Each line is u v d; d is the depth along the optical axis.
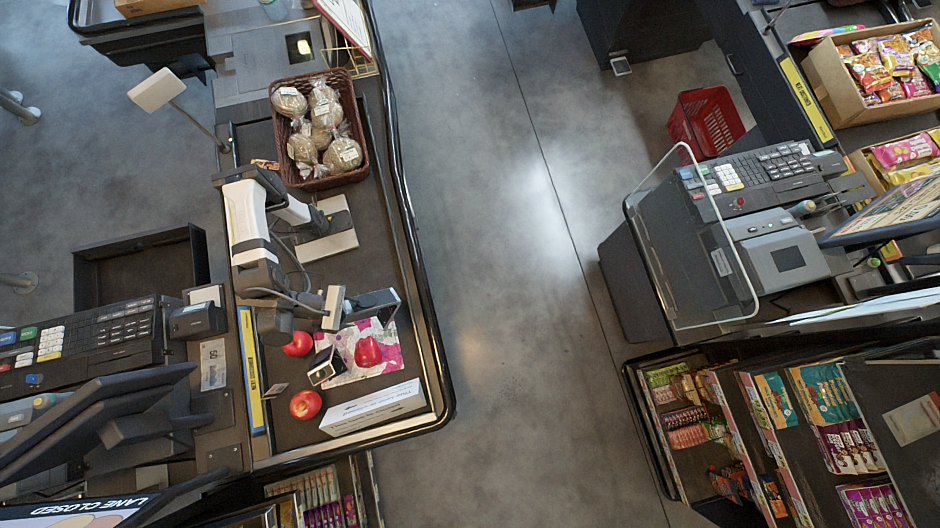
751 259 0.995
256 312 0.727
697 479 1.690
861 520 0.961
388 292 0.993
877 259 1.140
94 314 1.074
